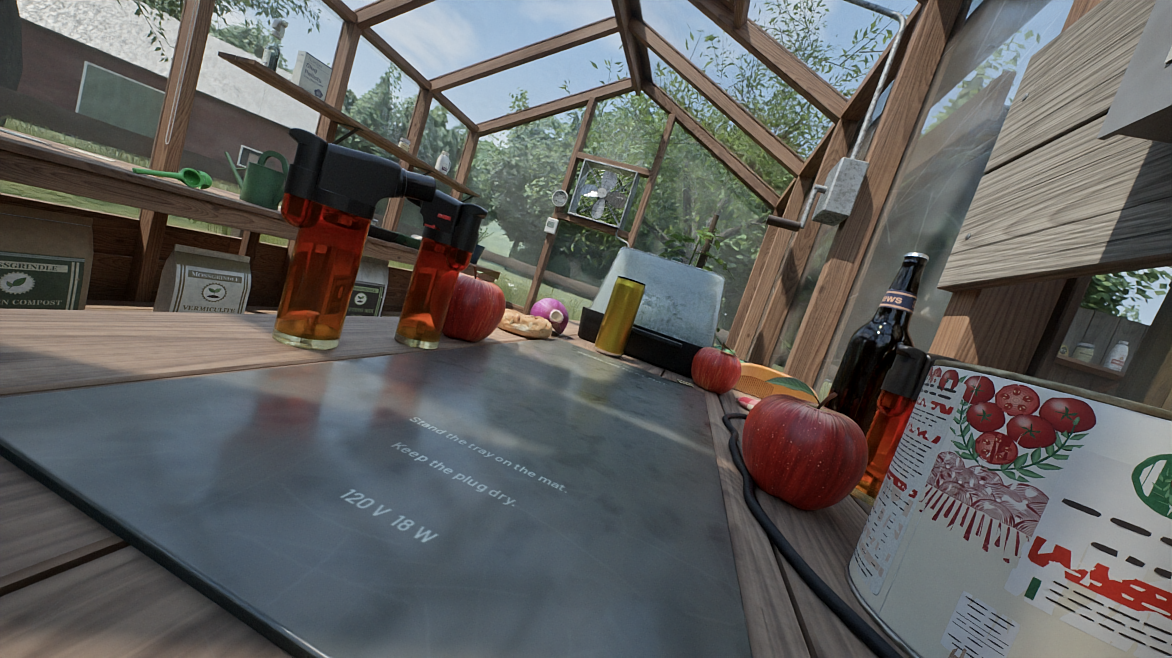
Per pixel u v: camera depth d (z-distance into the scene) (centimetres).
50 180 93.9
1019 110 41.9
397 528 12.2
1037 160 36.7
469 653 9.1
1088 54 35.1
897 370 30.9
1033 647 12.5
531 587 11.6
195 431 13.5
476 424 21.3
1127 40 31.5
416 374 25.8
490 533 13.3
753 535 20.1
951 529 14.6
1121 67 31.2
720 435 37.5
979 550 13.8
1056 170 34.0
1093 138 31.4
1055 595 12.4
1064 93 36.3
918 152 90.5
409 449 16.7
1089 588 12.0
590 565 13.3
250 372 18.8
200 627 8.3
